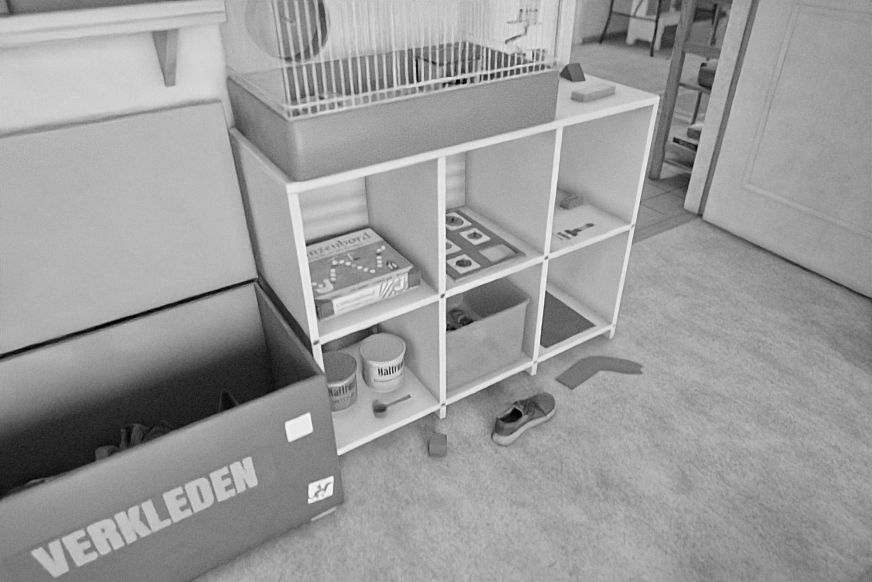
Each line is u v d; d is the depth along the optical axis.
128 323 1.287
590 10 5.202
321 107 1.182
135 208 1.203
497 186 1.577
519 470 1.442
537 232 1.492
